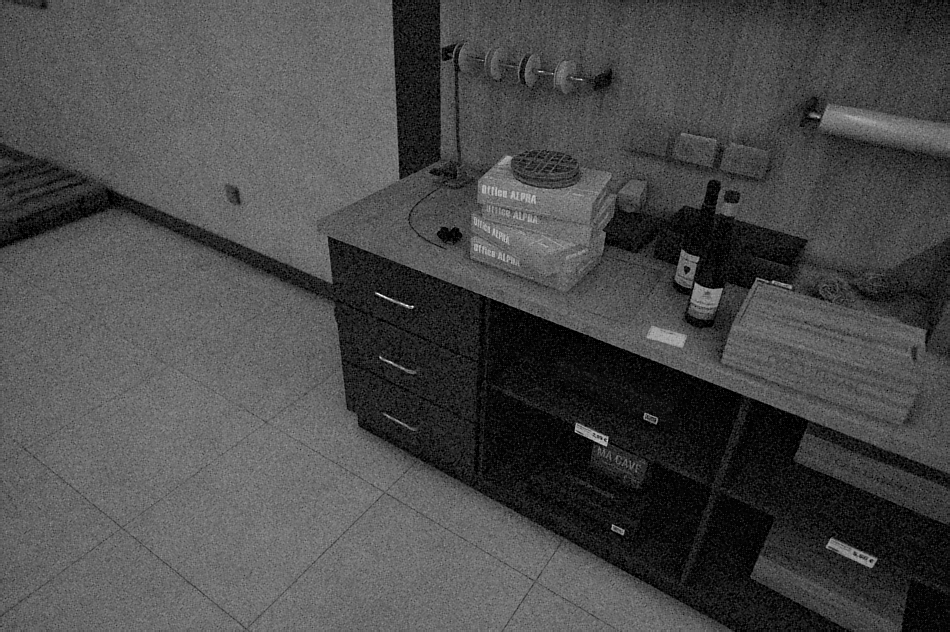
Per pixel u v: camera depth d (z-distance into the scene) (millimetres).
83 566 1990
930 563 1484
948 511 1557
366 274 1990
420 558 2048
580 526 2021
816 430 1691
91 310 3115
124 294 3238
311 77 2624
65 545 2049
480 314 1800
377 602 1921
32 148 4367
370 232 1922
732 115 1776
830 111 1542
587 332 1586
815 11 1562
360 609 1901
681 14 1731
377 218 2000
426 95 2344
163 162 3536
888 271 1737
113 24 3210
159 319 3071
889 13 1486
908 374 1279
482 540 2110
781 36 1626
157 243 3678
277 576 1982
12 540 2058
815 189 1744
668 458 1728
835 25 1553
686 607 1937
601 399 1883
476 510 2208
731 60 1714
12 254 3529
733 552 1959
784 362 1368
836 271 1811
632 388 1808
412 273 1871
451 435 2127
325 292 3242
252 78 2824
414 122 2432
